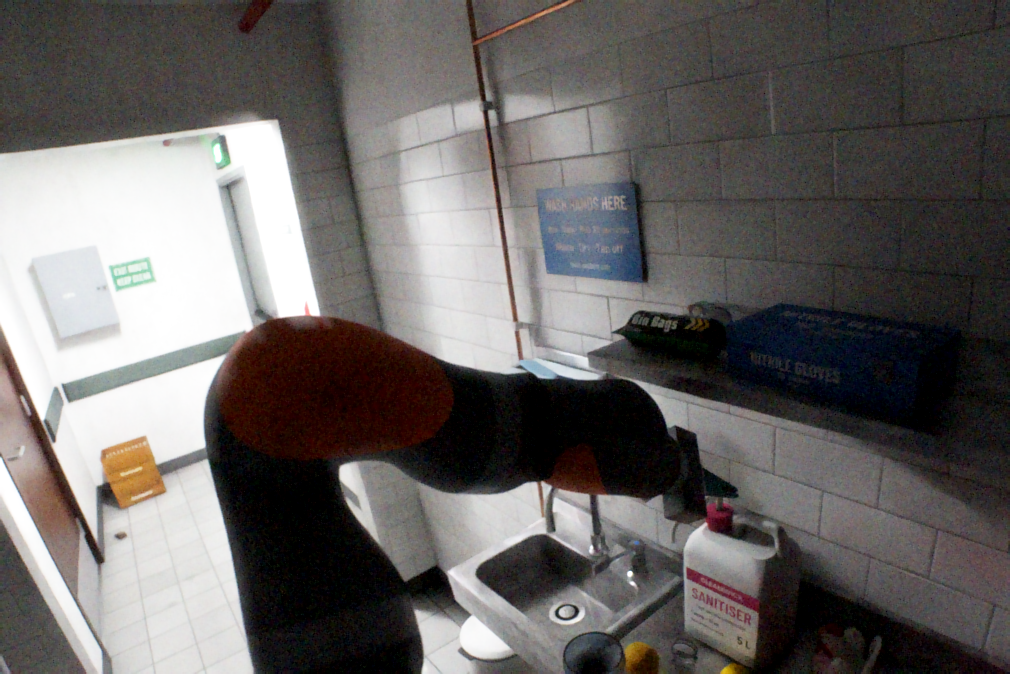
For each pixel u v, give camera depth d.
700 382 0.703
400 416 0.471
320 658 0.387
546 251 1.363
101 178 3.662
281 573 0.415
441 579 2.718
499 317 1.622
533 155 1.302
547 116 1.226
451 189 1.610
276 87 1.890
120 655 2.422
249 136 3.053
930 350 0.517
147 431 4.162
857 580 0.967
